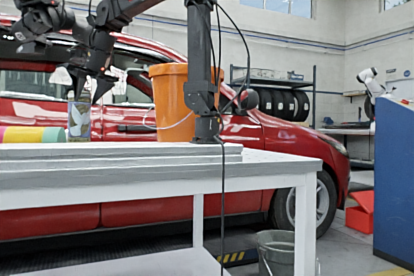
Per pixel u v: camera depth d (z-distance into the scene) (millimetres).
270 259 1474
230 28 5471
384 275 1750
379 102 2003
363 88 6149
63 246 1601
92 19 816
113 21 805
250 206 2016
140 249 1805
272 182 751
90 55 818
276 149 2053
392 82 4470
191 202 1845
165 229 1811
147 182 630
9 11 4132
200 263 1356
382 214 1970
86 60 827
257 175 734
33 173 540
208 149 686
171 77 954
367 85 3281
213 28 5348
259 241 1675
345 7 6602
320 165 798
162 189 643
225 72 5445
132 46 1879
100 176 585
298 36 6020
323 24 6356
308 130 2239
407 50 5335
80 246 1656
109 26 813
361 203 2489
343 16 6580
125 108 1719
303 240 794
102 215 1642
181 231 1863
